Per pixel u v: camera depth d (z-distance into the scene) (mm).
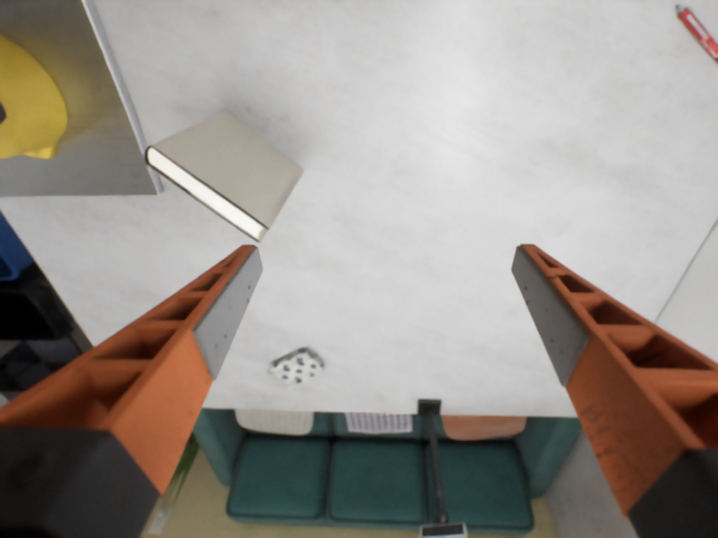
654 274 676
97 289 769
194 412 72
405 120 541
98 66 503
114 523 51
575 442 1519
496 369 851
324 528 1720
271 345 842
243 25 481
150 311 76
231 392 956
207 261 711
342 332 805
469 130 544
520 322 762
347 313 772
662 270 670
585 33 468
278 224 655
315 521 1558
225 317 85
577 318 71
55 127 540
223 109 544
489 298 729
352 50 491
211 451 1644
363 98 526
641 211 605
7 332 1601
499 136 547
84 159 583
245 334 825
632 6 450
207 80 522
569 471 1566
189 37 492
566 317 73
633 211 605
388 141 560
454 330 785
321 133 558
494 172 580
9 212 669
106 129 553
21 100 482
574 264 672
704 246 632
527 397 906
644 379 56
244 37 489
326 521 1652
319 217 643
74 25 477
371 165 584
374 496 1578
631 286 694
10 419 54
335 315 777
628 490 56
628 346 67
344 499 1580
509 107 523
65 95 528
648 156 553
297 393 943
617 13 455
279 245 681
